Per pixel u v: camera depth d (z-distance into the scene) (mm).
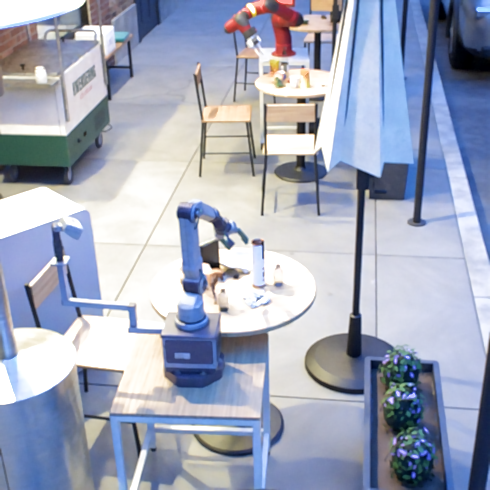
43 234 3691
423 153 5342
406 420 3044
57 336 3027
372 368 3481
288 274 3484
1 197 6022
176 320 2936
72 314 3960
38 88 5881
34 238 3665
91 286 3984
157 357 3147
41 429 2796
